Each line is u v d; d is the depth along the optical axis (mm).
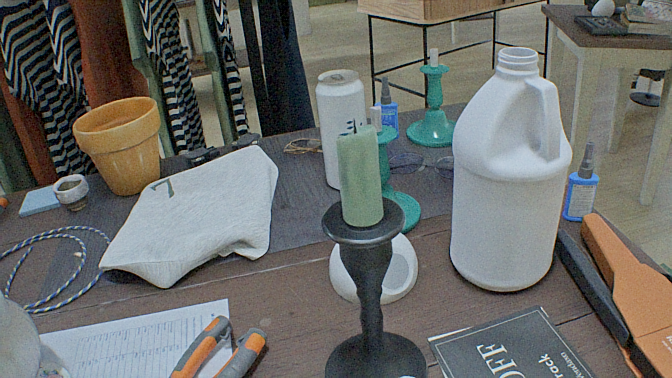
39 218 726
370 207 321
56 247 651
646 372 379
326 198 694
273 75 1225
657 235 1725
